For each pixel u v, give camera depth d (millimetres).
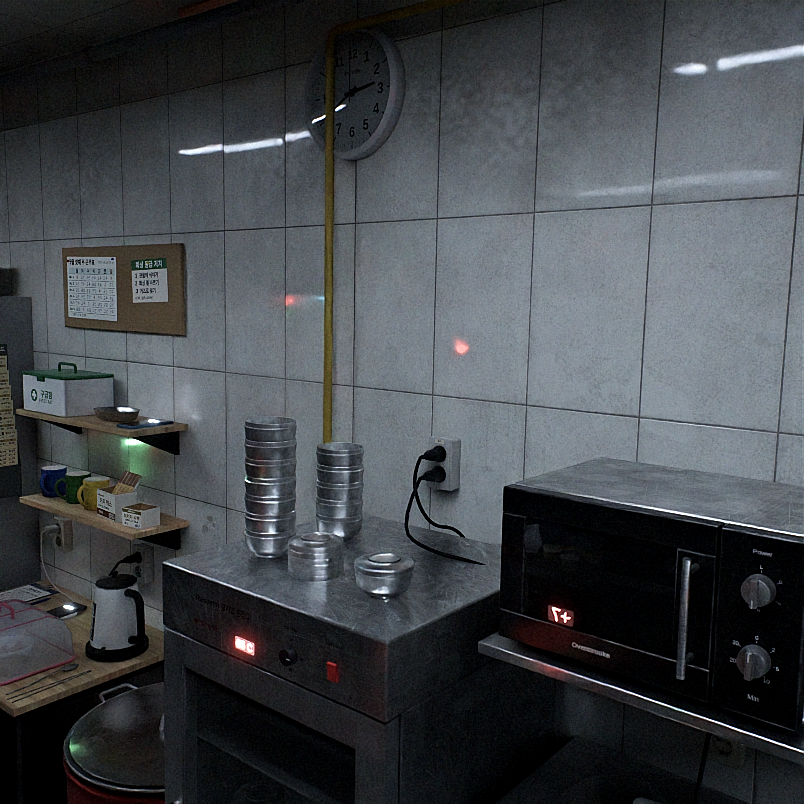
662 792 1502
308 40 2067
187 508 2554
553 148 1666
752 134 1428
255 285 2270
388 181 1942
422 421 1937
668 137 1518
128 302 2638
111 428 2417
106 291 2711
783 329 1421
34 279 3027
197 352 2458
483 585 1516
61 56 2642
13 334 3011
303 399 2187
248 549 1705
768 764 1501
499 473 1812
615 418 1629
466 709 1448
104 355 2778
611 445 1639
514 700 1577
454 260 1841
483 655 1476
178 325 2483
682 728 1597
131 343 2672
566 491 1313
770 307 1431
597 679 1260
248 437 1619
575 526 1272
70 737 2084
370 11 1934
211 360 2419
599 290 1628
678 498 1281
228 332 2360
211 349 2415
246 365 2322
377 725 1286
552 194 1675
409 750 1328
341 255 2057
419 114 1869
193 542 2549
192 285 2446
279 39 2130
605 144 1596
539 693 1653
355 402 2069
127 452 2739
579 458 1686
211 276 2387
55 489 2699
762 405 1453
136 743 2023
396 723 1298
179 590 1590
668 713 1187
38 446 3114
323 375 2132
